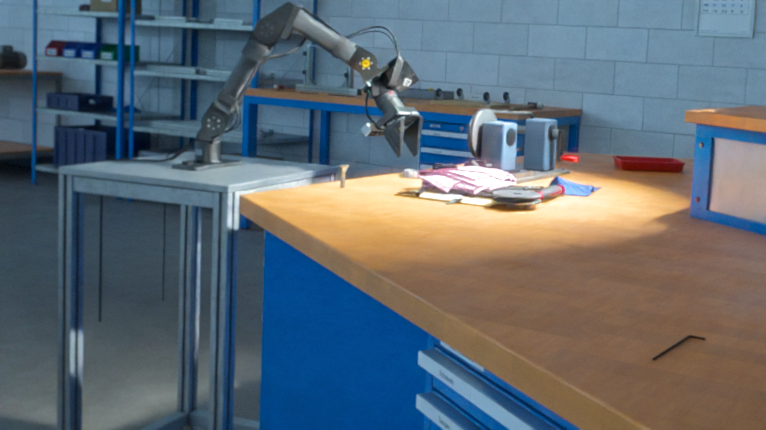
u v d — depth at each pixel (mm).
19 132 8348
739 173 1899
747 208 1880
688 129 5454
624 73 5621
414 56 6323
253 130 6033
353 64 2390
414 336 1831
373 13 6462
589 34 5714
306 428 1975
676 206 2148
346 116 6622
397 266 1402
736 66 5302
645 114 5573
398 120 2377
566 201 2132
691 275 1450
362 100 5547
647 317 1197
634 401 898
